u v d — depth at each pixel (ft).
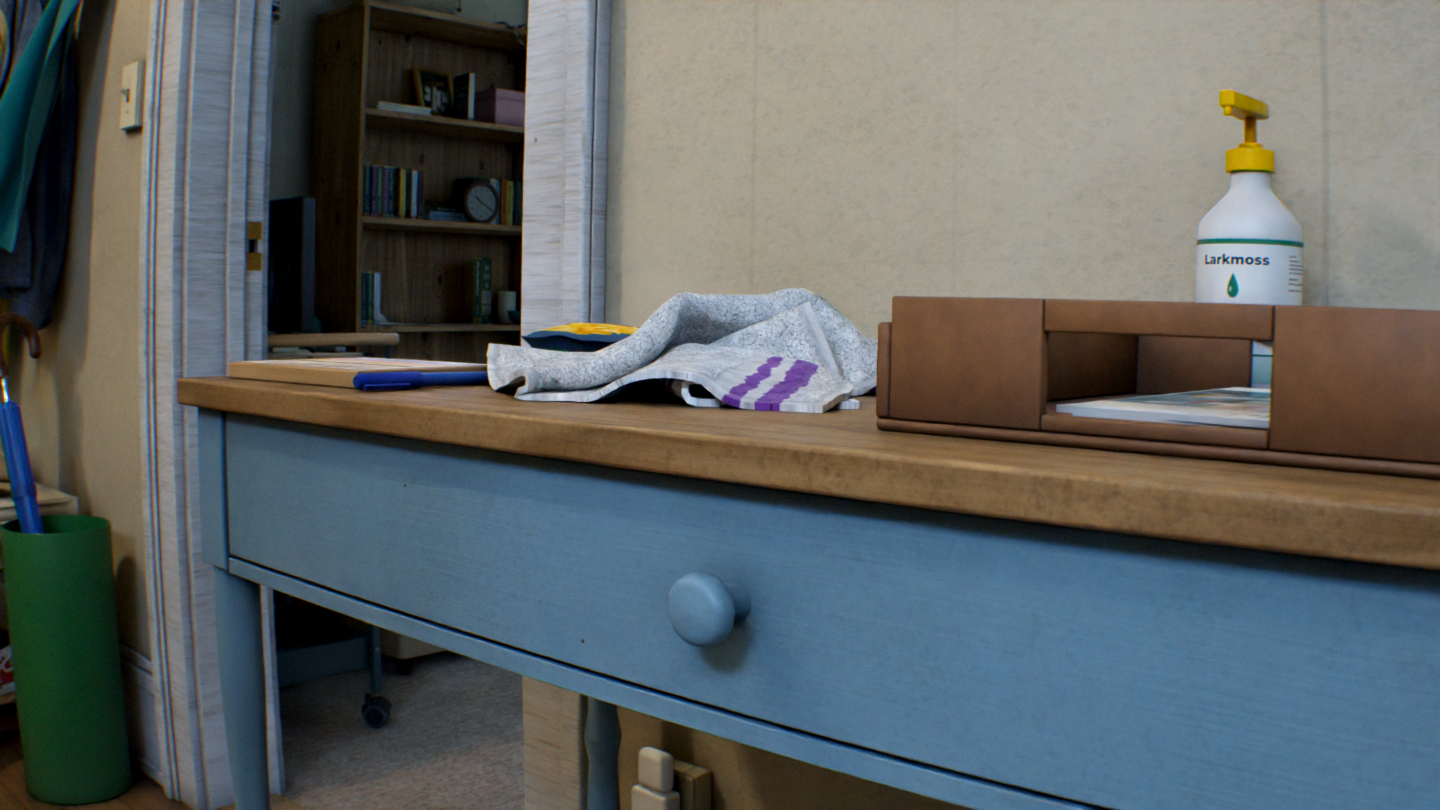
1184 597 1.402
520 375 2.391
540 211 4.250
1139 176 2.947
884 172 3.424
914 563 1.642
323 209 13.066
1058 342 2.322
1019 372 1.746
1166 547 1.414
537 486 2.119
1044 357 1.730
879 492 1.613
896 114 3.388
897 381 1.879
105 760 6.431
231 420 2.835
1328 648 1.290
